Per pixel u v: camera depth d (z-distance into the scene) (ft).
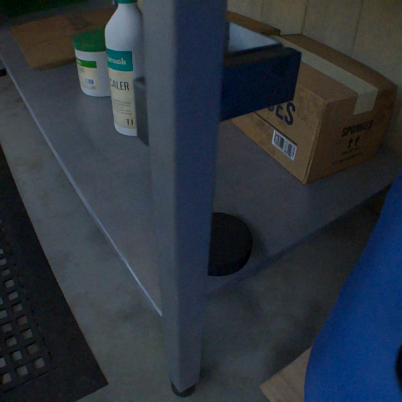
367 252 1.045
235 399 1.681
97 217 1.694
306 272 2.273
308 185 1.916
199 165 0.780
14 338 1.854
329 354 1.161
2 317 1.943
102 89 2.547
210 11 0.574
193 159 0.759
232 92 0.869
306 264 2.321
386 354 0.798
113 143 2.149
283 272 2.271
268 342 1.916
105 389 1.691
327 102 1.622
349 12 2.208
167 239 0.928
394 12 1.939
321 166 1.888
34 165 3.004
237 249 1.475
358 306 0.989
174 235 0.880
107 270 2.239
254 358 1.846
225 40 1.121
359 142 1.935
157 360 1.823
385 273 0.834
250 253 1.529
